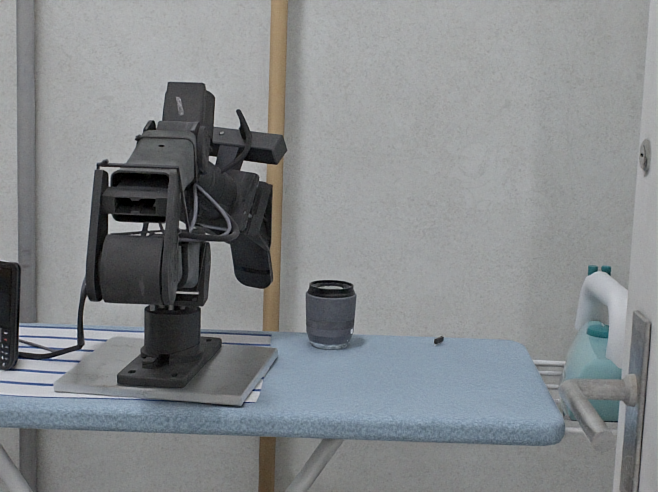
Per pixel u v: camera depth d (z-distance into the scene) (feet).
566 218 6.320
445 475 6.554
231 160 5.391
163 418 4.662
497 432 4.665
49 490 6.578
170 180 4.140
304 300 6.398
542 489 6.564
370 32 6.168
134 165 4.191
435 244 6.346
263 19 6.160
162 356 5.040
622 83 6.204
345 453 6.536
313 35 6.172
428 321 6.414
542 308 6.400
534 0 6.138
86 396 4.752
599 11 6.145
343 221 6.328
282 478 6.561
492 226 6.329
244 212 5.299
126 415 4.663
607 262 6.357
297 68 6.199
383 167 6.281
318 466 5.378
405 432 4.667
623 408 3.594
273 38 5.977
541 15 6.150
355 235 6.340
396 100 6.224
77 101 6.232
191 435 6.523
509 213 6.317
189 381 4.843
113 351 5.210
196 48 6.185
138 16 6.160
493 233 6.335
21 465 6.340
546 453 6.531
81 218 6.332
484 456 6.535
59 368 5.097
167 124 4.835
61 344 5.442
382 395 4.905
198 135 4.816
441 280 6.377
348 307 5.486
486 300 6.394
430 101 6.224
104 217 4.208
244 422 4.663
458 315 6.408
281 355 5.402
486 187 6.295
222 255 6.361
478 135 6.251
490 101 6.222
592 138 6.251
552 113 6.231
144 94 6.225
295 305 6.403
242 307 6.406
